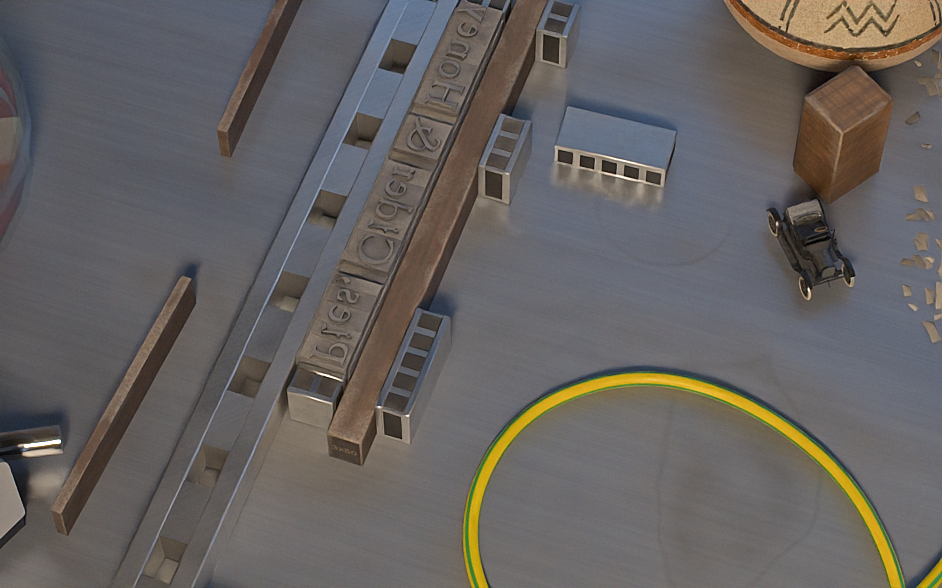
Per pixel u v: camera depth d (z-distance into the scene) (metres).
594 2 0.928
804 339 0.841
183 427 0.822
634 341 0.841
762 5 0.878
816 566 0.791
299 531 0.800
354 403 0.809
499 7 0.902
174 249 0.864
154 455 0.816
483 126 0.874
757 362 0.835
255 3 0.929
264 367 0.822
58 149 0.890
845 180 0.866
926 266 0.857
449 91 0.875
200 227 0.870
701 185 0.878
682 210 0.872
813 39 0.874
